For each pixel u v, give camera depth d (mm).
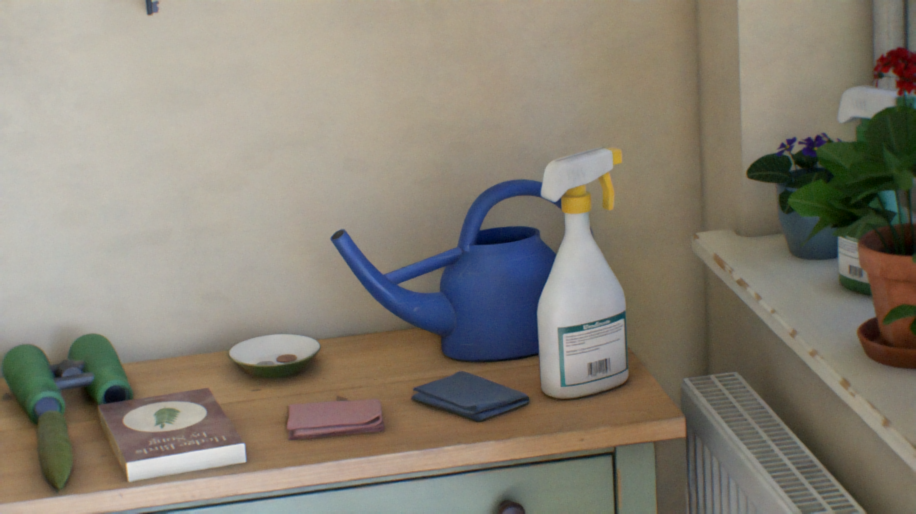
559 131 3039
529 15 2991
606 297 2764
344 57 2963
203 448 2644
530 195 2915
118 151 2944
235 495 2637
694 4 3025
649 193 3083
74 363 2853
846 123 2912
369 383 2867
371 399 2776
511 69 3005
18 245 2953
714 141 3009
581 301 2748
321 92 2969
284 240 3012
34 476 2657
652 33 3026
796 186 2795
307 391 2855
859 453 2599
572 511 2744
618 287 2778
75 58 2903
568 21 3002
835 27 2876
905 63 2425
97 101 2922
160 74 2927
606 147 3056
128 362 3019
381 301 2875
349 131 2989
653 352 3144
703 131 3052
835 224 2458
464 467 2705
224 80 2943
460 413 2751
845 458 2648
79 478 2644
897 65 2424
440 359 2930
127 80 2922
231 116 2957
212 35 2926
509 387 2826
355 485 2694
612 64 3027
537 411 2748
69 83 2910
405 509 2706
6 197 2934
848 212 2465
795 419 2811
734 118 2913
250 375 2919
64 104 2916
